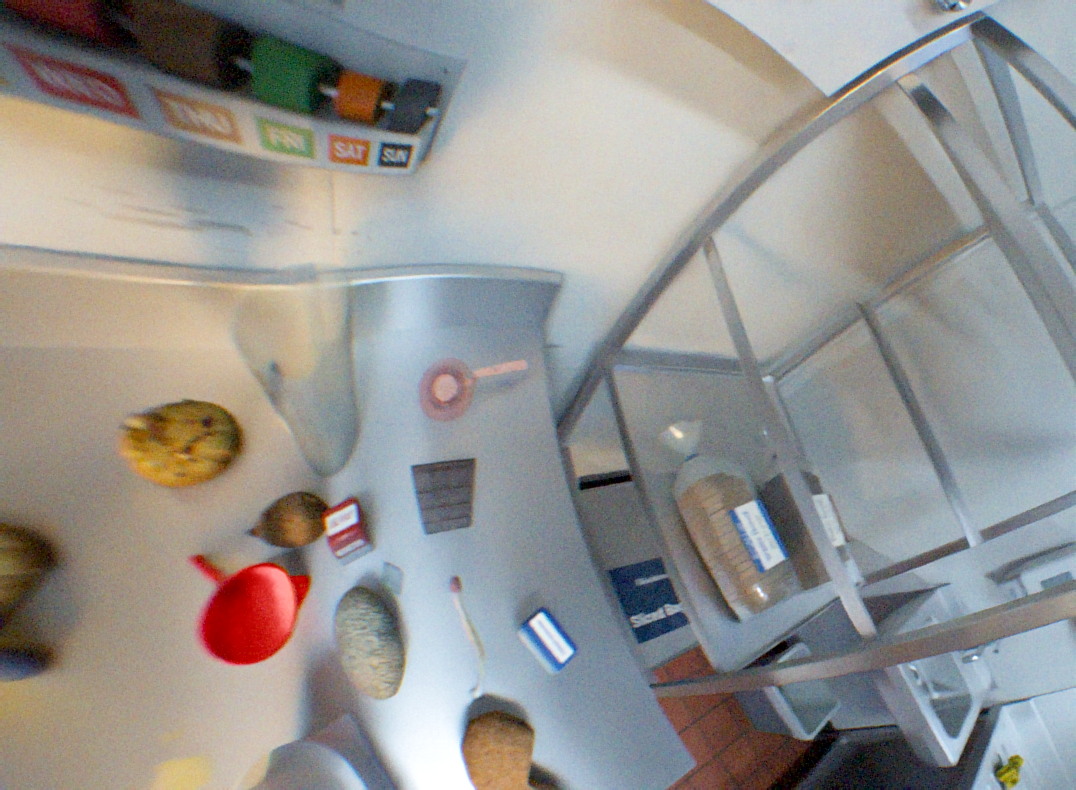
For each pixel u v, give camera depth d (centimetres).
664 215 41.9
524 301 34.9
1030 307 101.8
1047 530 109.1
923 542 123.5
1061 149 62.3
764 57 26.5
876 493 127.0
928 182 61.4
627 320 48.4
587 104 19.0
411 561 17.4
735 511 59.2
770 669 46.3
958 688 115.1
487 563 27.6
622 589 89.3
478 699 20.0
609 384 56.1
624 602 88.3
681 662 119.5
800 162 45.7
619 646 39.3
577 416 61.4
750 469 80.5
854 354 122.9
